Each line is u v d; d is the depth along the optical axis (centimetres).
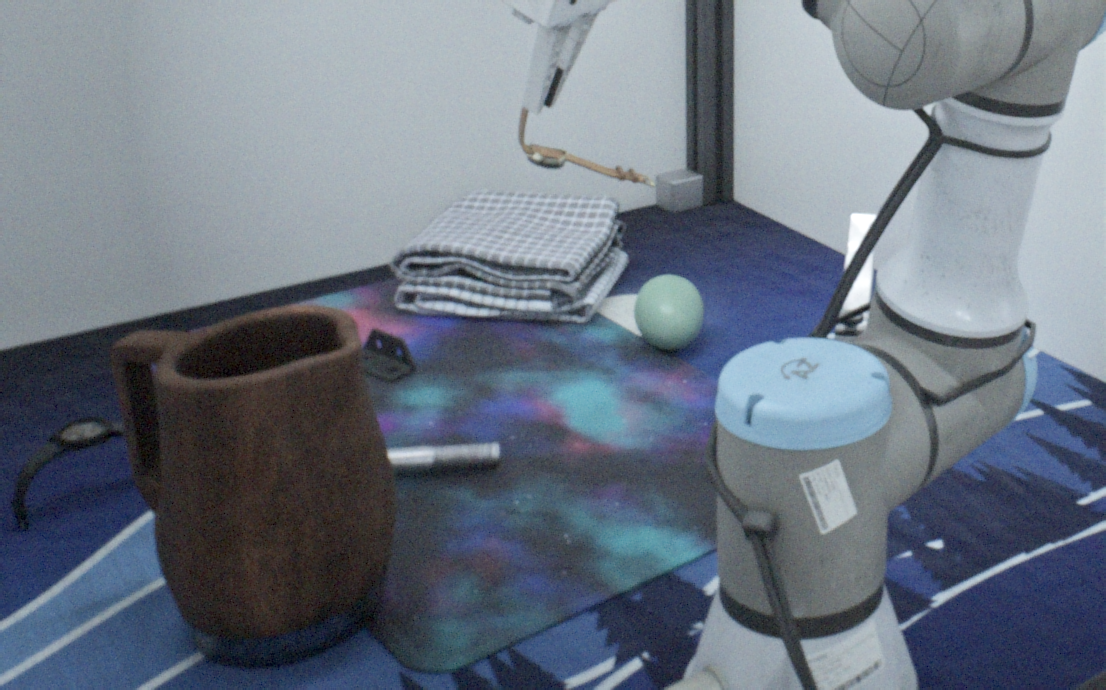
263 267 132.6
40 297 121.0
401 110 138.4
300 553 79.5
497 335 124.8
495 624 85.8
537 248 128.1
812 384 72.8
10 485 99.6
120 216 123.8
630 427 109.6
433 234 128.9
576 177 152.3
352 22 133.7
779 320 130.2
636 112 155.6
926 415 77.3
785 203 153.7
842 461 71.1
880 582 75.4
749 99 156.6
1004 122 75.5
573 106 150.5
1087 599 90.4
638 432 108.9
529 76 98.1
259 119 129.9
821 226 149.0
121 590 88.3
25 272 119.9
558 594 88.8
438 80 140.3
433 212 142.5
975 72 67.9
